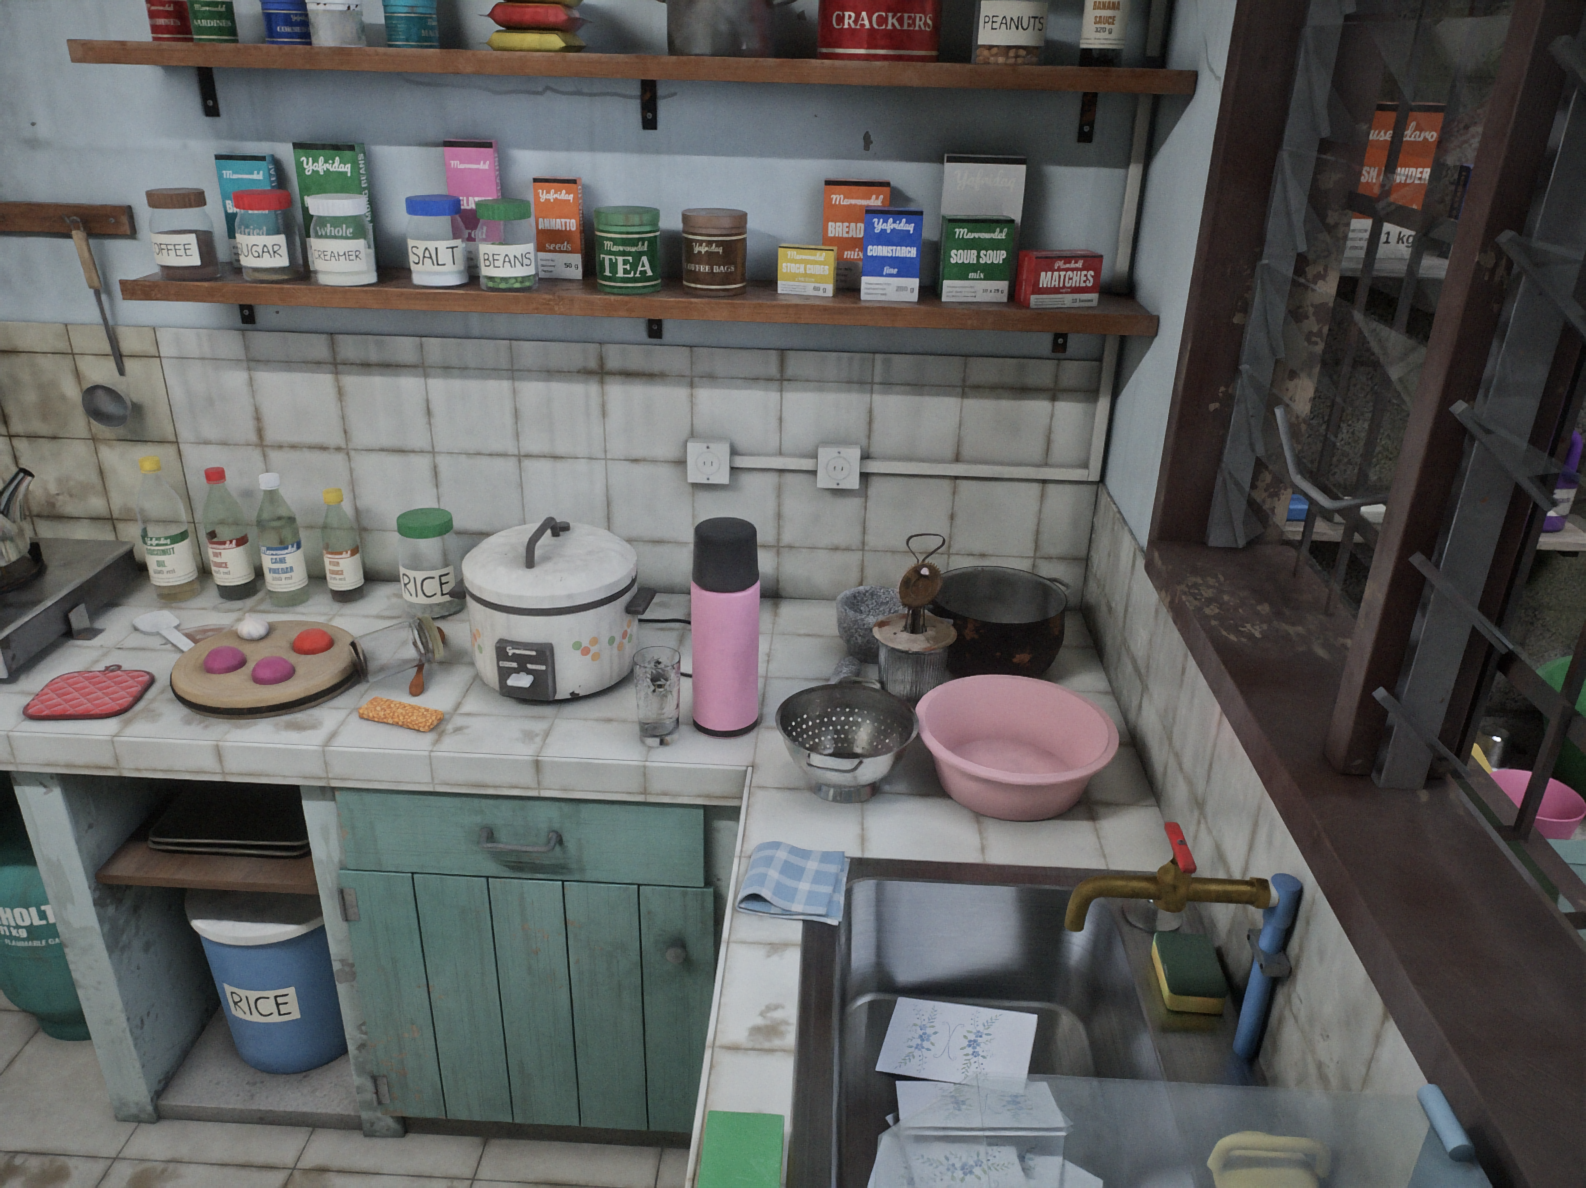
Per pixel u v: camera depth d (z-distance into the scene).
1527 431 0.922
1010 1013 1.394
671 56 1.552
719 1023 1.185
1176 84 1.537
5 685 1.756
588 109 1.777
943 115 1.757
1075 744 1.616
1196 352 1.492
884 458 1.981
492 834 1.684
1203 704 1.378
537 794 1.638
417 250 1.721
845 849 1.447
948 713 1.640
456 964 1.790
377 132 1.806
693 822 1.658
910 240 1.705
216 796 1.956
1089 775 1.456
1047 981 1.438
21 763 1.658
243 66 1.583
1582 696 2.038
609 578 1.700
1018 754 1.644
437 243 1.714
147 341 1.956
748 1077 1.124
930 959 1.435
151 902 1.957
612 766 1.612
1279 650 1.310
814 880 1.376
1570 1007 0.824
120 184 1.857
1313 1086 1.031
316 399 1.984
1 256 1.915
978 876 1.403
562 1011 1.821
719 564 1.556
